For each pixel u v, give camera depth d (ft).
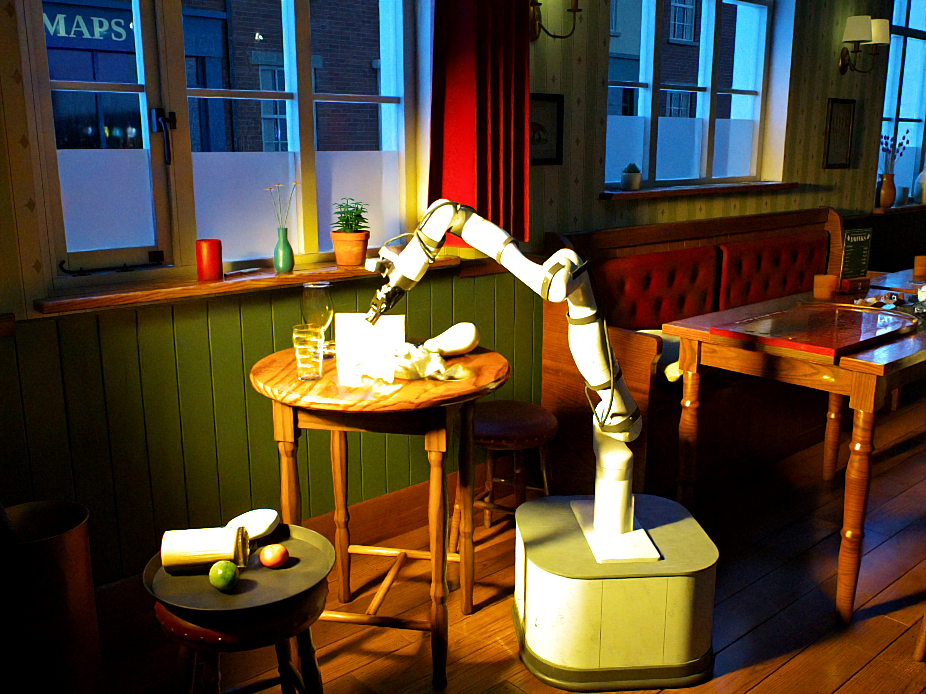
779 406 11.531
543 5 9.687
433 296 9.341
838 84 14.301
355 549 7.977
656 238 11.293
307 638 5.448
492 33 8.517
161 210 7.680
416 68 9.110
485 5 8.316
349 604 8.089
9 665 5.991
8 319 6.541
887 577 8.588
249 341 7.982
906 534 9.530
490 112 8.530
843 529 7.610
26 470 6.875
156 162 7.580
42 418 6.890
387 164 9.236
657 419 9.725
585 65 10.289
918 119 17.537
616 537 7.139
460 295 9.594
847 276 10.214
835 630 7.659
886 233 16.429
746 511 10.126
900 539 9.410
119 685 6.876
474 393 6.275
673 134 12.390
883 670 7.075
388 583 7.339
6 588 5.846
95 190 7.344
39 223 6.637
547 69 9.891
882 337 7.742
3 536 6.082
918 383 15.482
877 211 15.757
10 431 6.748
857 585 8.434
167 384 7.530
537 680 6.950
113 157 7.395
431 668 7.107
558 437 10.482
